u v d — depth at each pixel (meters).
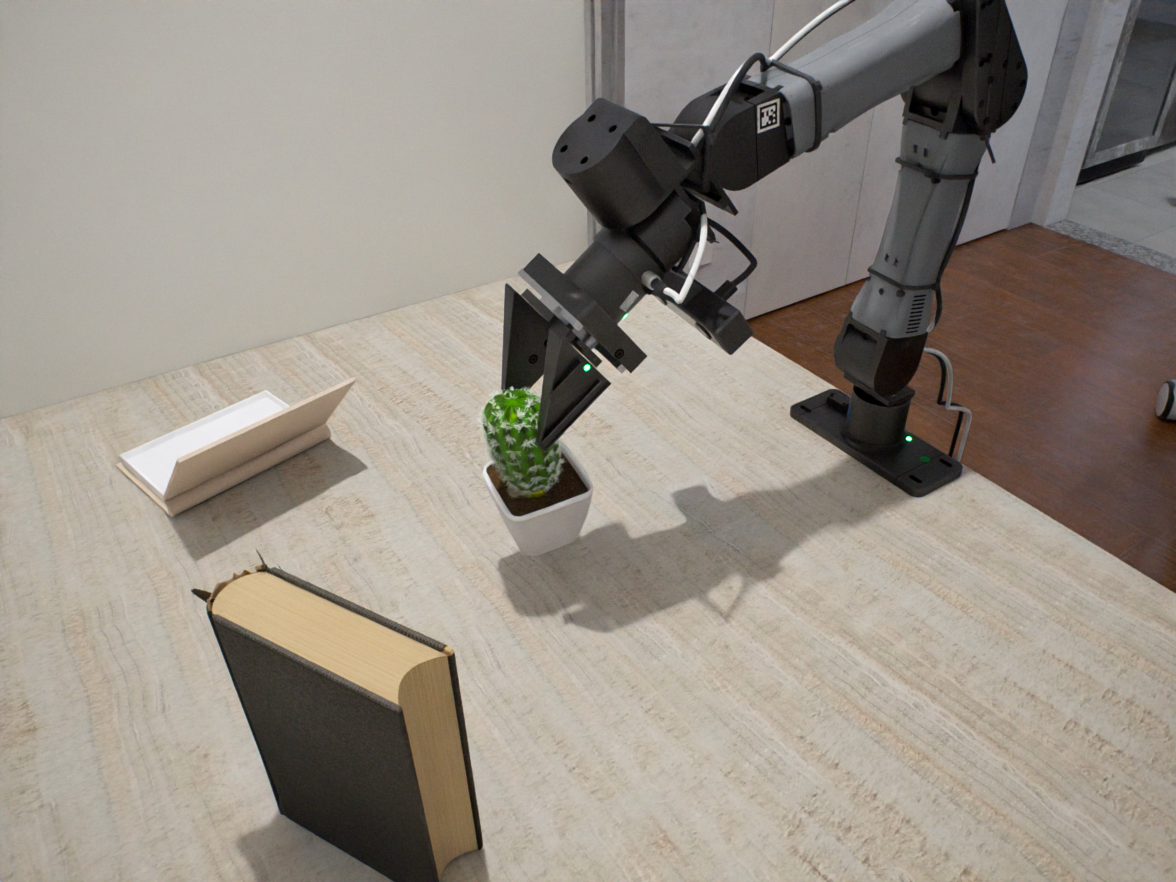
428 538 0.844
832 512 0.876
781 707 0.686
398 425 0.998
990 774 0.638
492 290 1.276
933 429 2.387
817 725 0.672
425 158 1.147
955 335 2.813
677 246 0.656
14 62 0.858
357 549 0.831
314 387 1.063
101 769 0.639
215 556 0.823
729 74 2.352
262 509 0.878
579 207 1.320
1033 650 0.732
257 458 0.915
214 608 0.505
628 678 0.709
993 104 0.735
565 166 0.603
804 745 0.658
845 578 0.801
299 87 1.018
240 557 0.822
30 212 0.927
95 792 0.624
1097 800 0.620
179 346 1.084
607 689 0.700
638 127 0.589
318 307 1.163
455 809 0.556
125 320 1.034
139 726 0.670
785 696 0.694
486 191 1.220
